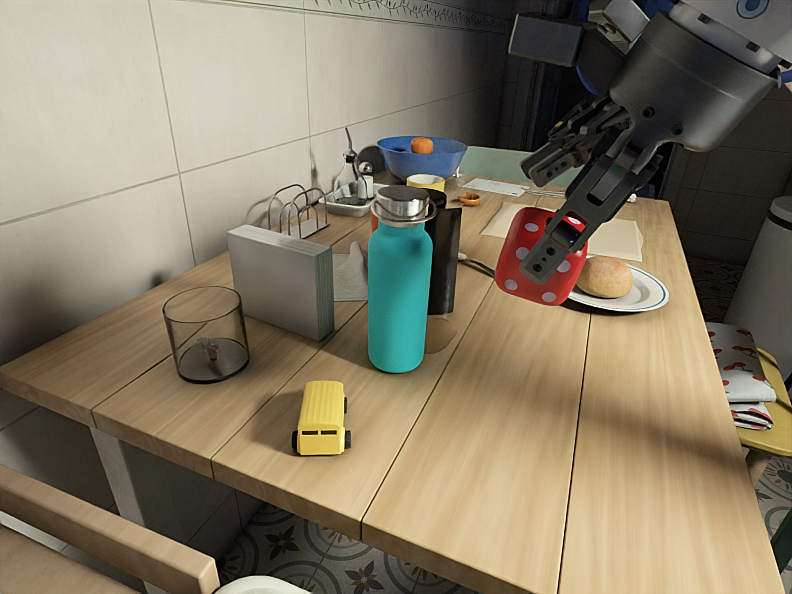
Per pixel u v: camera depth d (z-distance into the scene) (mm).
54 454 686
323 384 485
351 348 624
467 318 702
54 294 637
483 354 622
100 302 702
